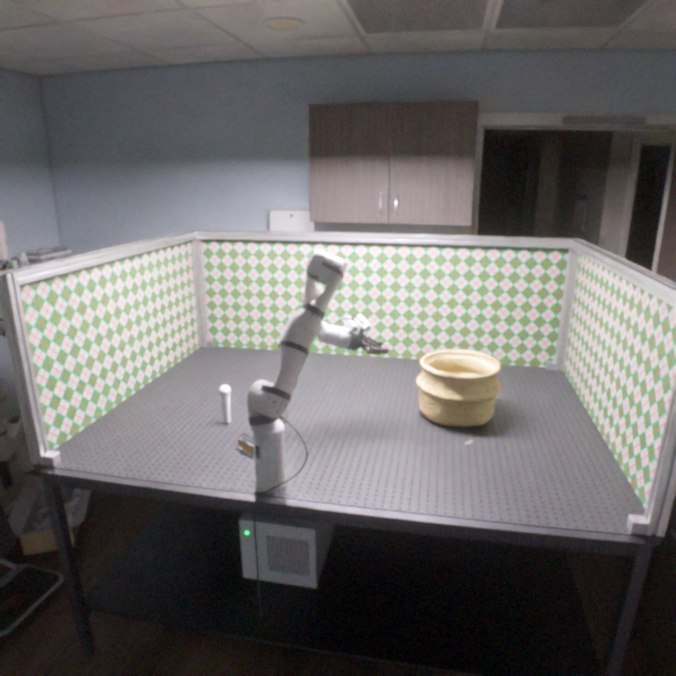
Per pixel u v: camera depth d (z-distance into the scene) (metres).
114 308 2.067
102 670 1.886
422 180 2.714
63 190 3.496
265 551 2.000
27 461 2.702
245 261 2.693
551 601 1.930
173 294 2.533
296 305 2.711
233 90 3.076
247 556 2.025
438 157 2.664
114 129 3.295
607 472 1.630
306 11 2.119
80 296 1.859
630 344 1.648
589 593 2.259
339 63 2.915
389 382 2.367
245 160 3.188
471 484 1.575
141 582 2.025
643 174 6.703
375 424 1.964
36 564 2.420
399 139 2.676
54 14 2.065
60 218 3.564
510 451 1.765
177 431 1.904
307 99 3.009
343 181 2.796
